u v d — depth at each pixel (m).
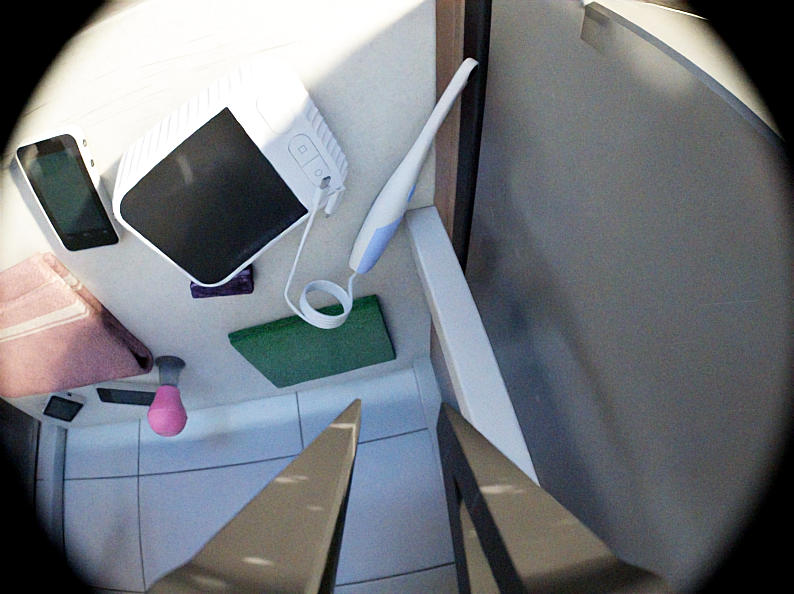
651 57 0.106
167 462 0.565
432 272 0.312
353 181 0.315
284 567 0.052
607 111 0.143
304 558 0.054
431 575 0.467
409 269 0.425
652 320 0.148
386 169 0.312
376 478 0.547
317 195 0.253
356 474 0.552
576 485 0.246
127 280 0.339
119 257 0.313
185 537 0.498
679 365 0.133
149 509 0.519
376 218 0.320
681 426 0.135
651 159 0.126
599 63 0.136
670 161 0.116
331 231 0.355
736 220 0.093
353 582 0.466
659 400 0.149
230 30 0.193
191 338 0.441
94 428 0.595
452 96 0.254
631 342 0.166
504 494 0.070
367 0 0.198
